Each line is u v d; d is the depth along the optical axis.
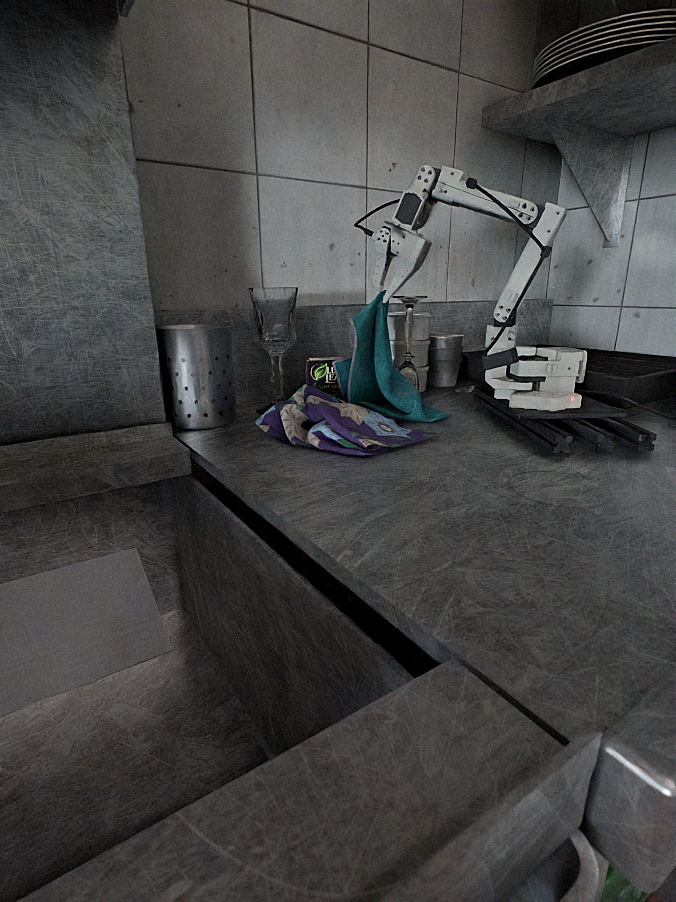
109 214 0.549
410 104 0.844
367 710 0.217
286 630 0.406
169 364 0.633
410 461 0.529
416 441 0.586
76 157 0.519
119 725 0.527
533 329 1.134
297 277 0.809
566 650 0.252
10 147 0.488
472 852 0.149
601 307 1.072
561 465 0.513
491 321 1.050
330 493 0.448
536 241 0.579
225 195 0.715
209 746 0.502
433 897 0.143
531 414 0.613
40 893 0.152
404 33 0.805
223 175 0.706
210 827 0.171
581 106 0.793
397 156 0.856
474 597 0.296
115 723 0.530
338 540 0.364
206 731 0.519
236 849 0.164
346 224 0.834
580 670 0.239
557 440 0.544
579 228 1.081
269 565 0.412
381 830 0.169
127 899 0.151
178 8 0.627
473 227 0.993
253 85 0.699
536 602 0.291
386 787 0.184
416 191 0.624
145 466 0.551
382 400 0.768
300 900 0.150
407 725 0.210
